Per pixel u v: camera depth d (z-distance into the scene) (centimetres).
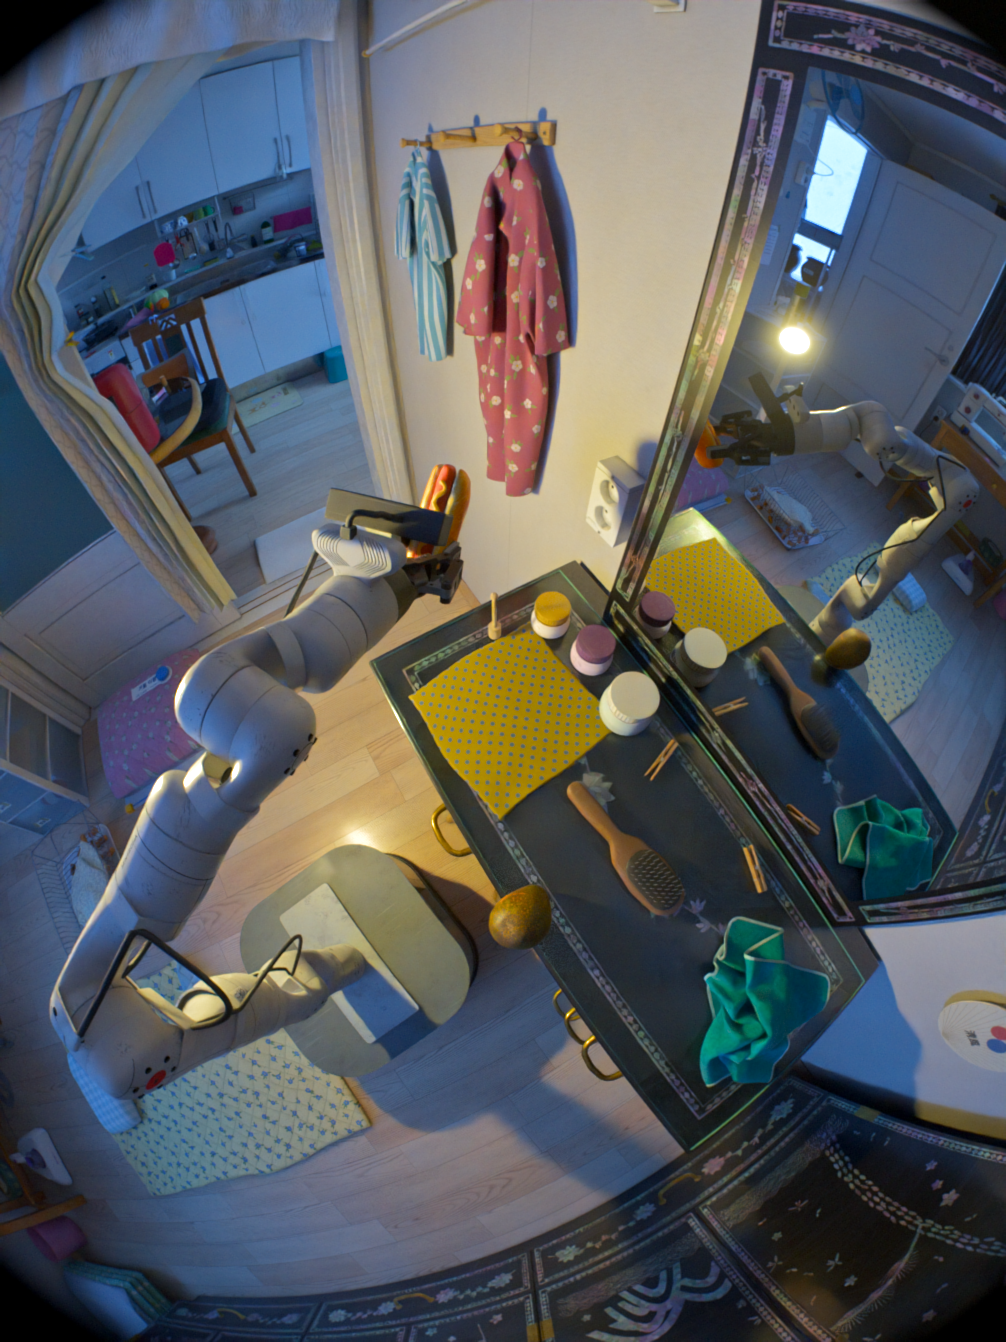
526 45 20.6
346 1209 66.6
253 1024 36.0
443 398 100.9
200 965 100.8
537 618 72.6
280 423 225.1
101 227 101.3
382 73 36.6
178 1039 23.0
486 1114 87.8
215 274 184.7
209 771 29.0
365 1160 77.2
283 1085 85.6
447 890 118.8
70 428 64.9
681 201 28.2
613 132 26.4
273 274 180.4
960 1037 32.0
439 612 162.4
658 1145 81.6
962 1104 30.7
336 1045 73.7
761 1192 47.0
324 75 34.3
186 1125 71.4
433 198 51.5
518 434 70.3
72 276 121.3
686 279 34.7
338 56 30.5
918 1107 42.5
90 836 108.0
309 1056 71.7
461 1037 99.0
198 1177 60.9
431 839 125.5
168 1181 56.3
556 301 48.3
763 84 10.8
